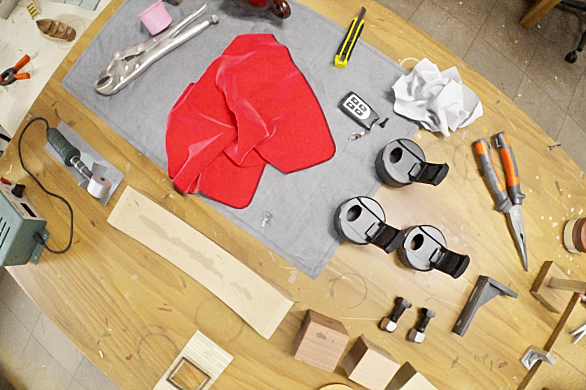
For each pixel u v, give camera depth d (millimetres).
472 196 500
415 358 483
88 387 1246
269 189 500
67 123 511
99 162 503
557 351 462
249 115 480
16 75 528
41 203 501
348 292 491
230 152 485
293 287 492
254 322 439
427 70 479
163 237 471
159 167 505
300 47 516
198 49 517
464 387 478
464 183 502
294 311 489
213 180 495
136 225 455
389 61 515
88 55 519
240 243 496
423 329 468
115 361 482
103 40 521
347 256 494
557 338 464
